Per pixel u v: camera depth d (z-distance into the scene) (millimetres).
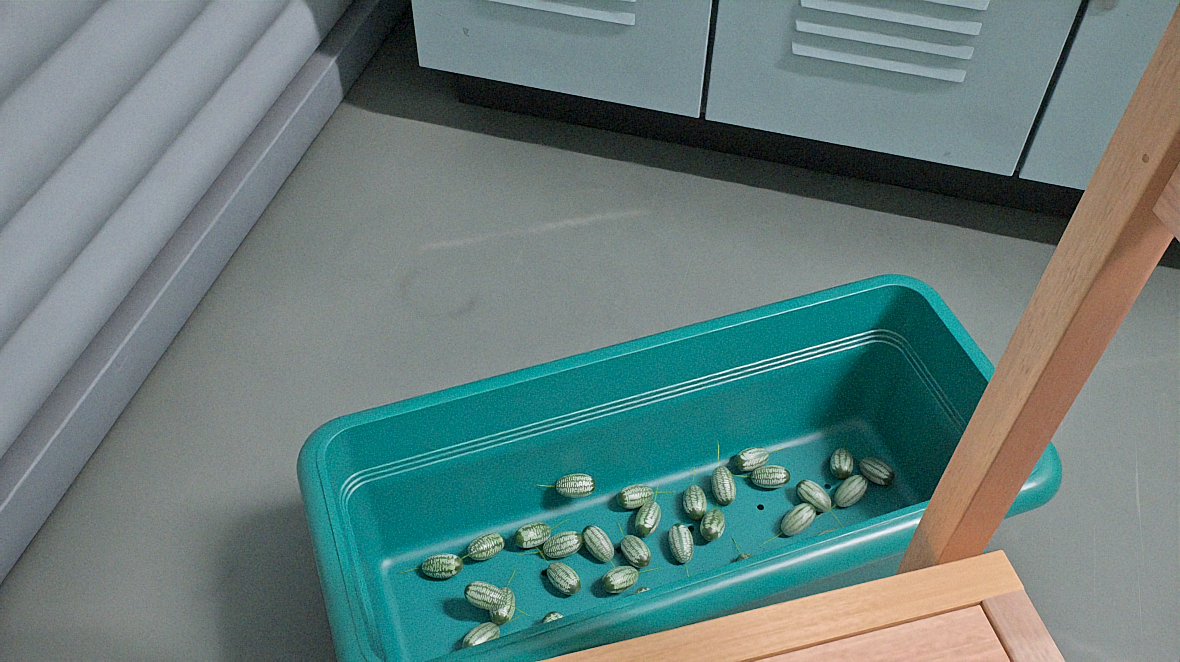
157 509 906
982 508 490
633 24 1058
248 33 1066
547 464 863
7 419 848
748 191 1174
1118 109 984
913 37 988
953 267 1104
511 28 1101
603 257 1105
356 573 741
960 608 512
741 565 692
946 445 858
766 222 1143
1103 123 998
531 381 789
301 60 1182
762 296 1074
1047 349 409
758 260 1106
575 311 1057
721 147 1208
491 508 876
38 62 802
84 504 908
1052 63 969
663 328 1044
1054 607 860
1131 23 924
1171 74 327
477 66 1148
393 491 819
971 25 963
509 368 1009
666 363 829
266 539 889
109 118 906
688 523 895
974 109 1024
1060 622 852
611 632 668
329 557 694
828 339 880
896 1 967
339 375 1001
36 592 855
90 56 854
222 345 1022
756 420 919
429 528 866
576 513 899
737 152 1207
